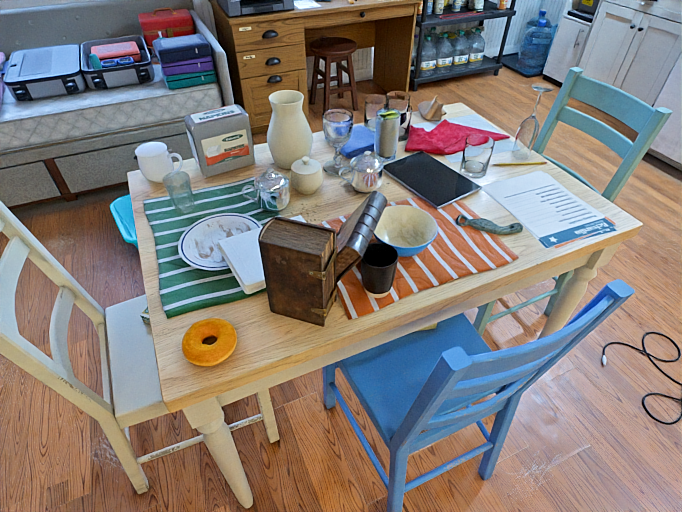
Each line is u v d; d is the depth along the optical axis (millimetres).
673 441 1450
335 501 1314
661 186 2554
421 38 3257
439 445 1438
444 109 1579
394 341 1198
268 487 1342
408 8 2862
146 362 1146
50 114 2078
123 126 2253
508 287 1094
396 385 1100
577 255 1050
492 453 1255
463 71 3602
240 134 1209
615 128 3085
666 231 2252
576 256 1051
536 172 1270
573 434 1467
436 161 1296
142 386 1095
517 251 1022
